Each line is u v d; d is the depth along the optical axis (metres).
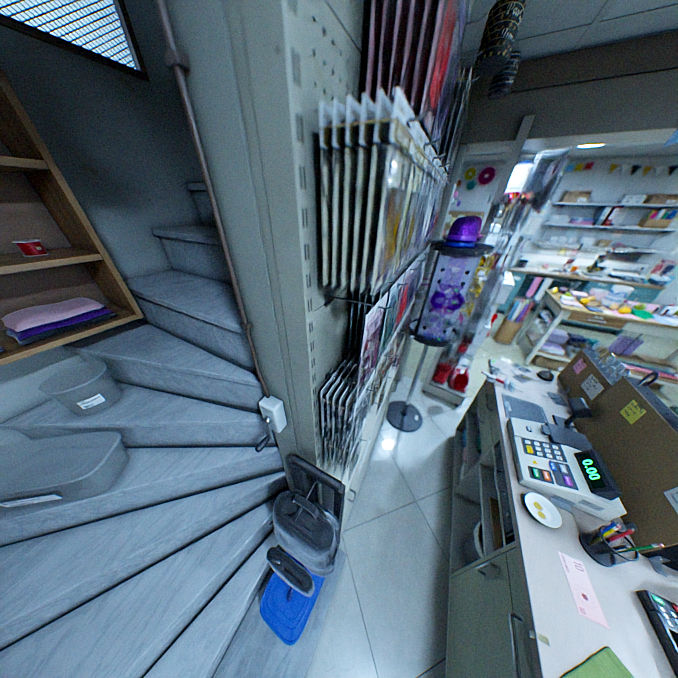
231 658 0.925
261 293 0.429
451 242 1.116
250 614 1.024
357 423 0.589
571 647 0.539
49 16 0.675
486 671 0.720
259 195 0.325
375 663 1.000
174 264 1.114
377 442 1.923
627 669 0.512
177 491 0.916
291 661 0.922
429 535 1.390
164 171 1.010
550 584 0.628
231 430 0.883
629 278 3.279
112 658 0.710
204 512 0.892
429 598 1.168
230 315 0.700
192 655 0.826
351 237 0.348
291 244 0.342
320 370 0.558
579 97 1.068
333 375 0.604
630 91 0.999
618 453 0.842
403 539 1.371
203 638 0.859
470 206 4.090
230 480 0.985
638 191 3.136
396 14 0.310
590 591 0.618
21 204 0.705
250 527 1.001
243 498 0.955
